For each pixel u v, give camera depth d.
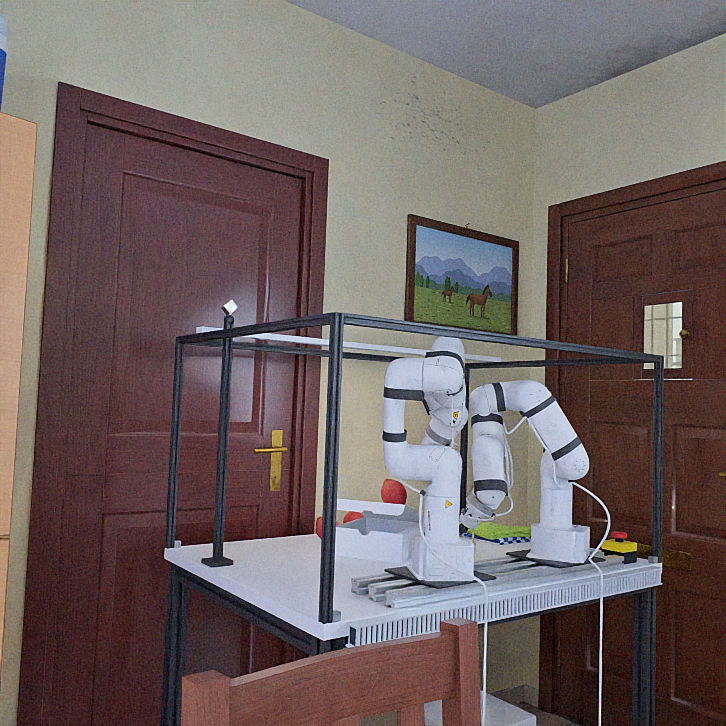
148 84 2.095
